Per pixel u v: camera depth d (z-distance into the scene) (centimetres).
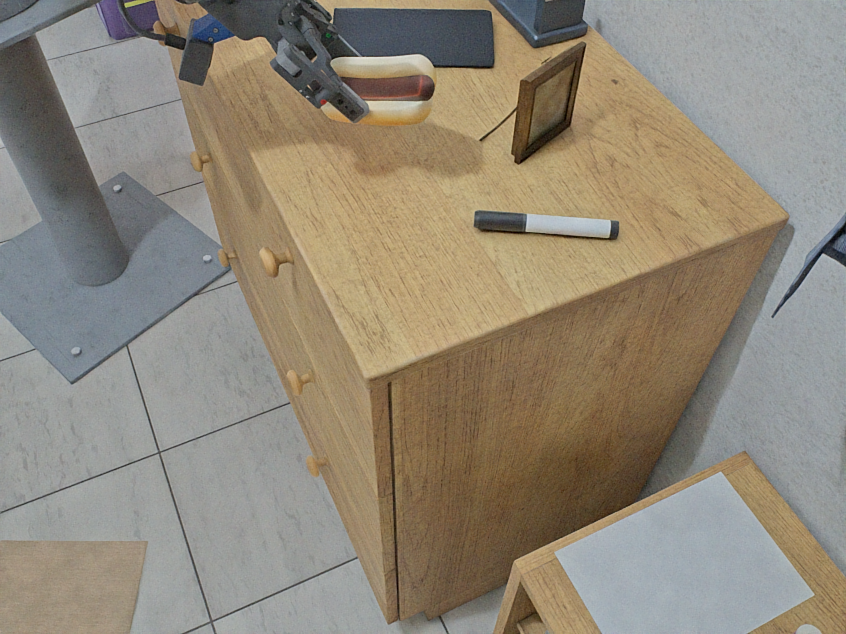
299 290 85.6
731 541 89.9
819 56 69.3
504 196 77.7
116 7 220.5
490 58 90.5
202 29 68.4
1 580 131.9
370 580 122.1
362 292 70.1
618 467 112.7
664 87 90.3
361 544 116.1
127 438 149.2
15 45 125.7
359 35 91.8
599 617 84.6
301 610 130.0
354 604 130.7
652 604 85.4
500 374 75.5
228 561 134.9
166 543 136.7
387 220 75.6
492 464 91.3
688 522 91.3
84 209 154.4
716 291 83.1
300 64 66.0
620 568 87.9
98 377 157.5
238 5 64.7
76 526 138.3
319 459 131.0
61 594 130.7
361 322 68.1
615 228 73.0
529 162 80.8
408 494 87.1
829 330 79.5
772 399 91.5
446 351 67.0
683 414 110.5
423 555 104.1
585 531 90.5
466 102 86.7
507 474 95.7
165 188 190.8
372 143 82.4
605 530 90.6
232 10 65.1
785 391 88.9
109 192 187.9
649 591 86.3
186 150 199.4
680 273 76.4
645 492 129.2
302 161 80.6
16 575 132.5
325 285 70.6
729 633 83.6
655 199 77.7
